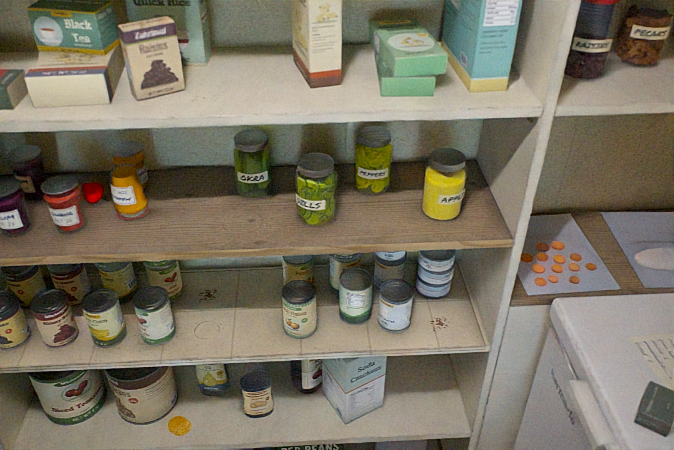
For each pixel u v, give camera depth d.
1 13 1.203
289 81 1.118
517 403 1.511
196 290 1.530
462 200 1.308
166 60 1.042
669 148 1.470
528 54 1.097
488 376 1.444
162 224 1.246
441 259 1.441
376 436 1.569
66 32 1.057
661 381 1.092
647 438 1.003
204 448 1.556
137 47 1.006
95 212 1.280
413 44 1.067
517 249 1.217
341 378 1.509
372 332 1.417
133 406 1.553
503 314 1.324
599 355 1.140
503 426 1.564
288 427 1.591
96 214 1.274
